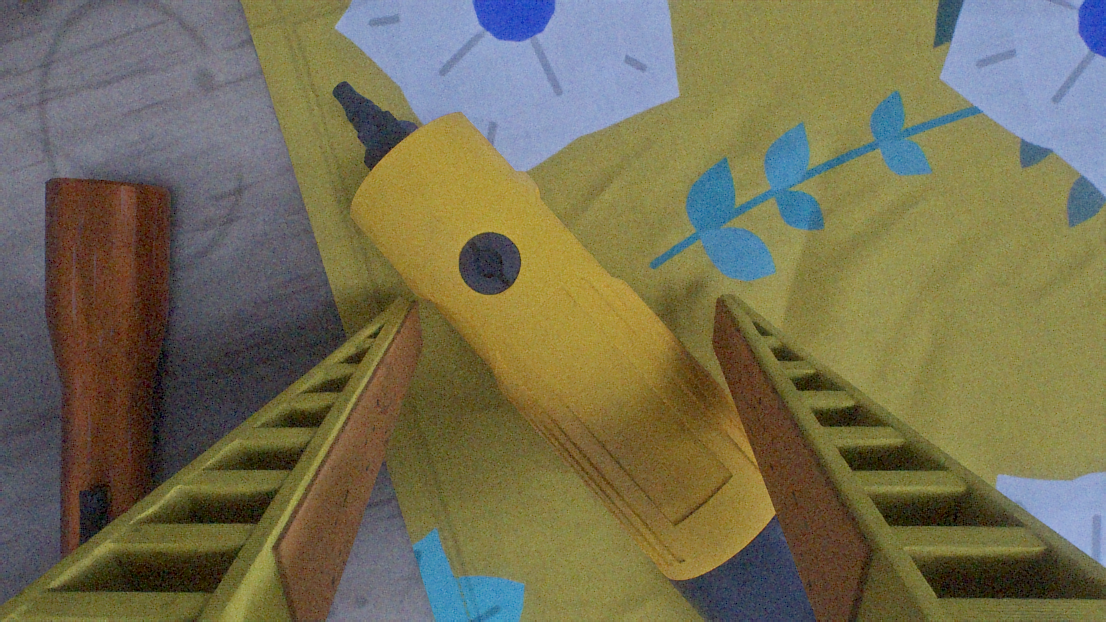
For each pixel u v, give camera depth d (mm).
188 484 94
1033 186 175
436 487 185
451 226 139
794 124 177
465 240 139
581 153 180
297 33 182
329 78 182
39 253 188
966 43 175
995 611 70
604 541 184
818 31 176
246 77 184
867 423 109
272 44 182
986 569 81
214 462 99
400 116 181
